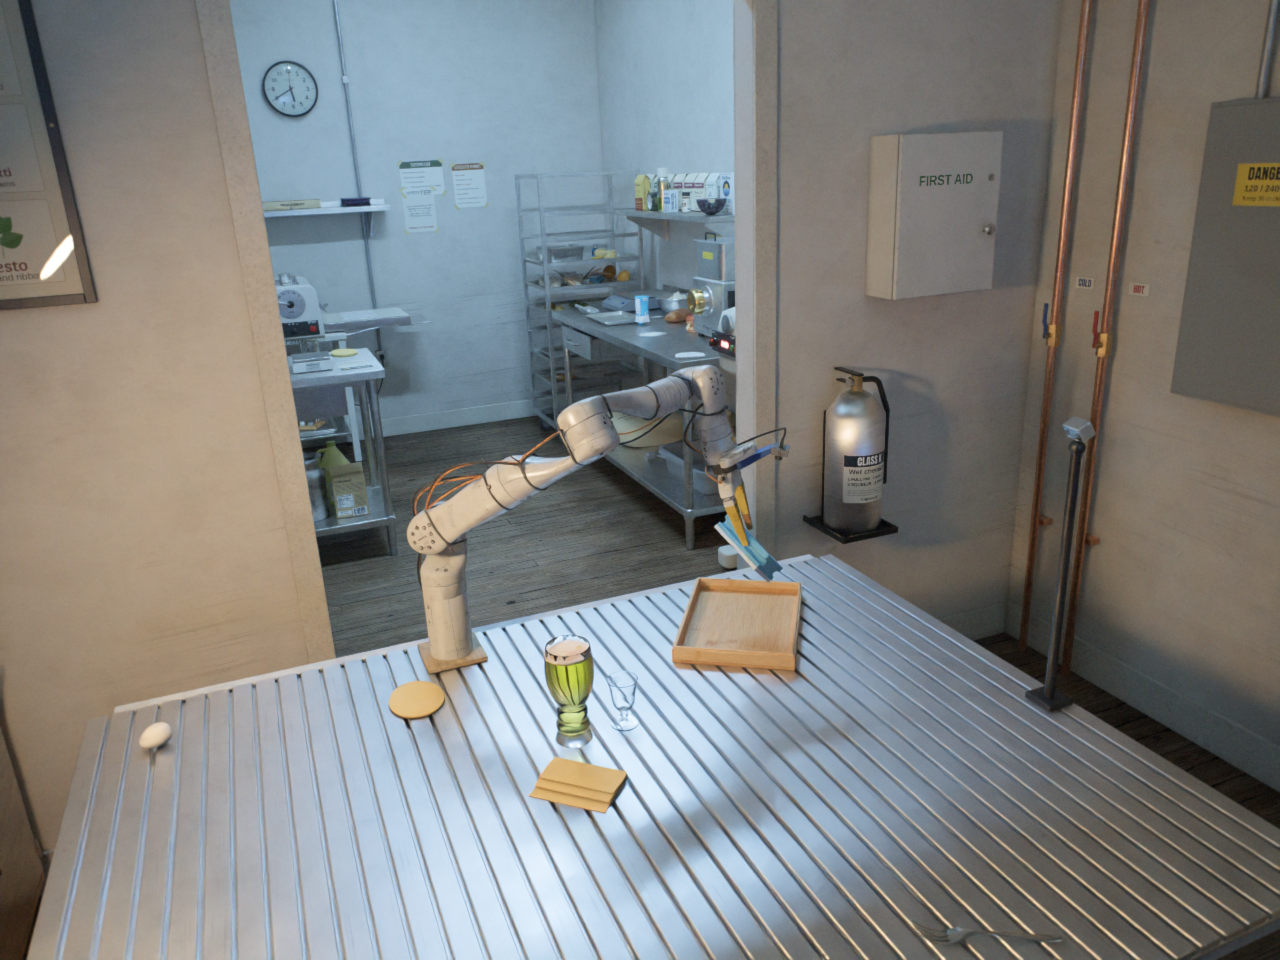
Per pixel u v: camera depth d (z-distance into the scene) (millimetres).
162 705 1889
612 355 5267
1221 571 2689
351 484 4417
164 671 2407
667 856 1418
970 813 1482
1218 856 1381
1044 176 3036
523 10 6135
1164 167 2654
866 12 2639
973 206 2779
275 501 2394
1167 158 2641
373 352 6379
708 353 4231
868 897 1324
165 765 1694
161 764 1697
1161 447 2807
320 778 1638
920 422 3124
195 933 1312
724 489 1953
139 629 2354
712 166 5125
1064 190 2907
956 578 3389
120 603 2320
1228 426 2599
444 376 6611
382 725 1809
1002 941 1242
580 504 5082
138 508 2274
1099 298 2927
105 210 2077
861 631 2061
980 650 1962
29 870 2231
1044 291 3125
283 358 2292
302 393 4167
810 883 1354
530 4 6142
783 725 1733
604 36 6225
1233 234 2398
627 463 5080
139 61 2025
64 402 2151
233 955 1287
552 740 1718
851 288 2875
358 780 1628
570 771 1608
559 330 6839
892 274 2760
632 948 1262
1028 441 3298
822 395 2944
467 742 1744
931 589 3357
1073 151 2863
